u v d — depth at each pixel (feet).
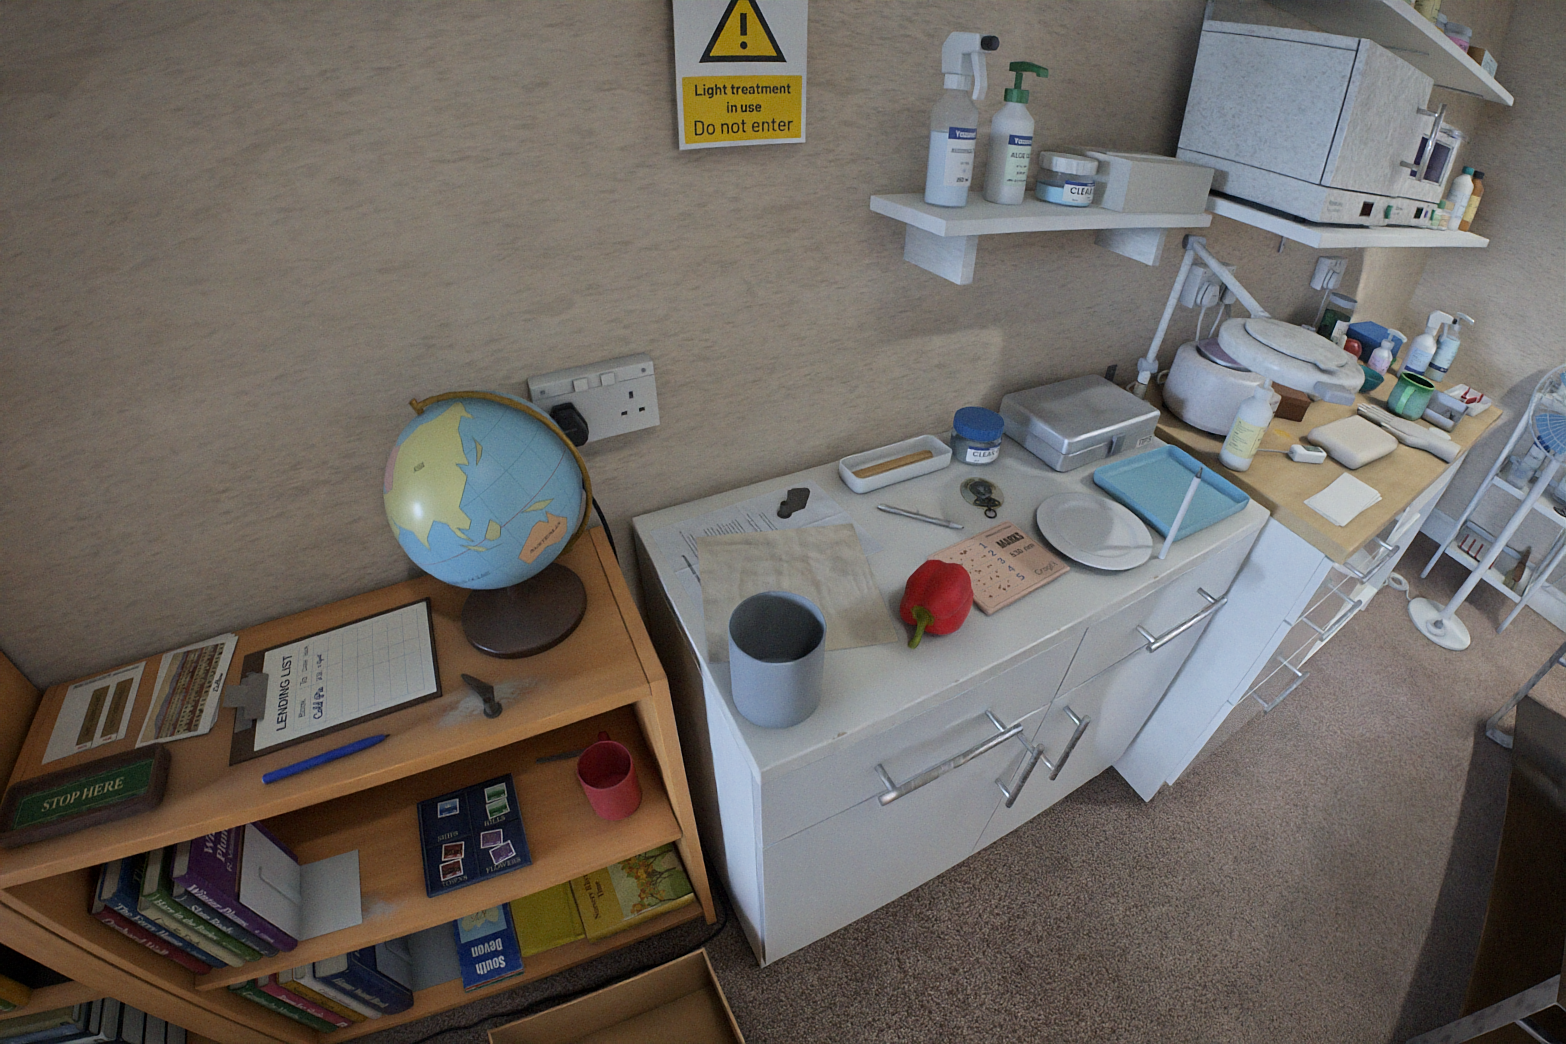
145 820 1.528
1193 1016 3.058
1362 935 3.243
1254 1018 2.978
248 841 2.202
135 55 1.186
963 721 2.357
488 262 2.029
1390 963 3.049
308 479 2.120
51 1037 1.814
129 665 2.011
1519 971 2.410
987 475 3.101
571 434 2.329
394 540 2.426
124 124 1.264
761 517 2.826
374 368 2.036
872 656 2.207
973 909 3.761
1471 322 4.066
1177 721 3.893
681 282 2.394
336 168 1.639
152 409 1.708
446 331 2.090
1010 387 3.591
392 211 1.791
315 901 2.425
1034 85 2.526
